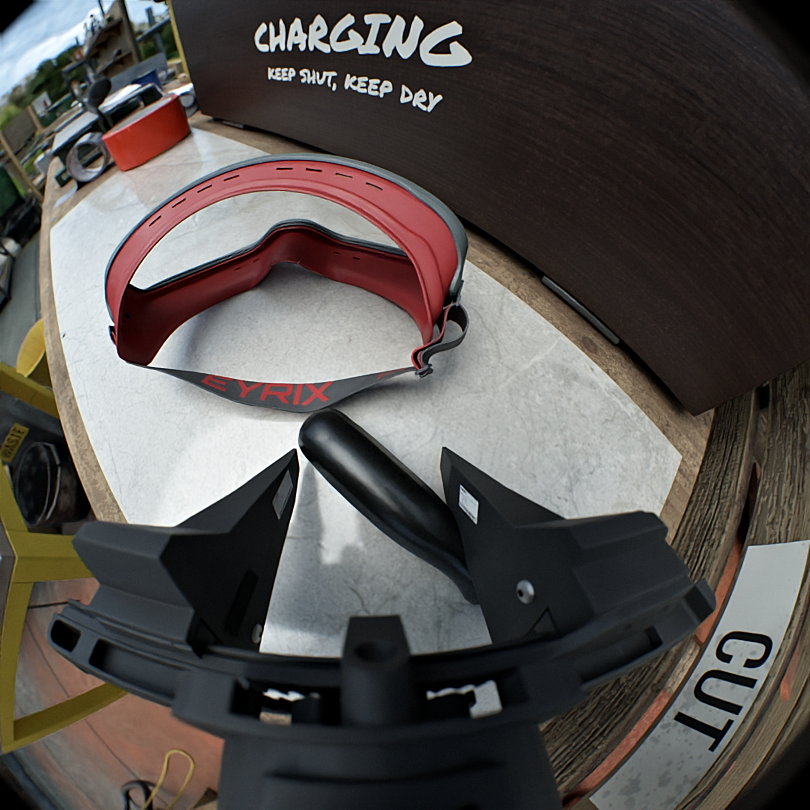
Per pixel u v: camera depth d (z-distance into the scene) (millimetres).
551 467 136
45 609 628
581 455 138
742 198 53
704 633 123
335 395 132
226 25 109
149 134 198
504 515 78
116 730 490
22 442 629
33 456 670
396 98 126
